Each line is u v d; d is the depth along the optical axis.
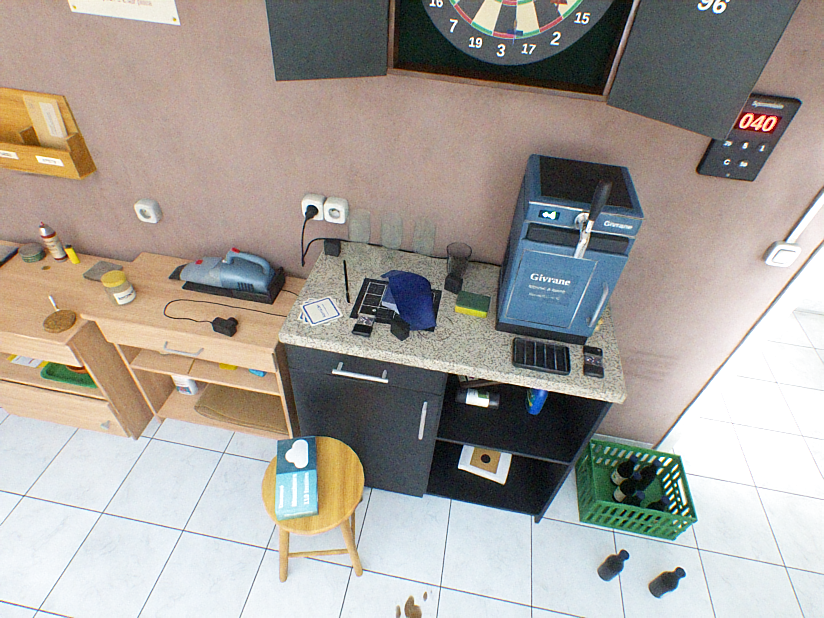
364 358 1.292
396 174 1.383
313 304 1.332
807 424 2.259
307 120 1.318
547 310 1.203
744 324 1.530
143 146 1.470
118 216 1.688
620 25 1.017
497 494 1.826
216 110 1.346
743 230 1.313
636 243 1.399
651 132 1.181
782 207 1.251
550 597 1.647
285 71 1.032
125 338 1.604
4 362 1.843
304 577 1.641
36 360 1.853
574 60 1.093
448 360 1.223
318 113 1.299
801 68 1.037
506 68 1.129
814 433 2.224
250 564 1.659
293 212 1.541
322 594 1.607
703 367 1.689
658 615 1.629
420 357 1.224
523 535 1.794
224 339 1.486
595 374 1.205
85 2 1.205
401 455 1.615
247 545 1.703
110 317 1.521
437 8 1.036
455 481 1.853
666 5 0.911
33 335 1.497
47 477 1.833
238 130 1.376
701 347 1.627
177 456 1.930
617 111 1.162
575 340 1.279
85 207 1.687
